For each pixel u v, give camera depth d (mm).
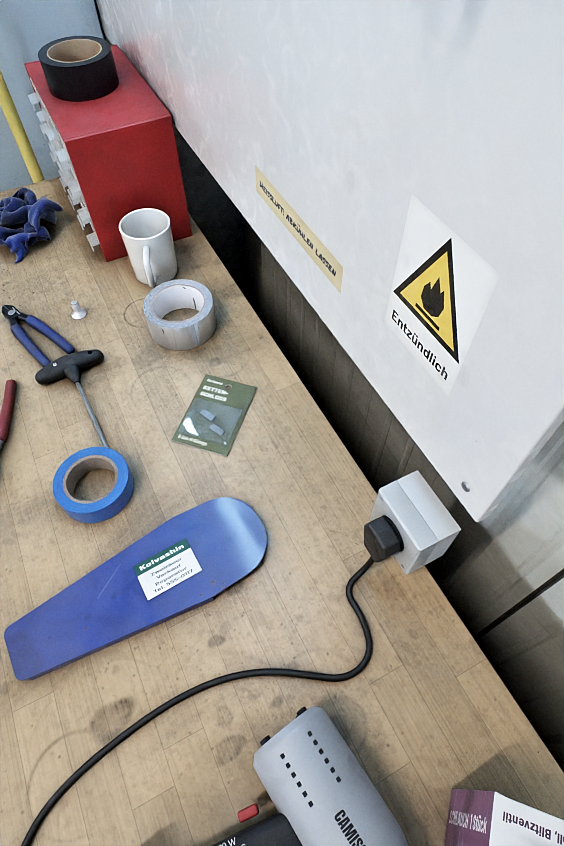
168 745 520
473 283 333
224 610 592
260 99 507
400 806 492
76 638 563
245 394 758
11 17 917
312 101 424
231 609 592
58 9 938
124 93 824
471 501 439
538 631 737
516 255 294
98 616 576
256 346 812
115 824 486
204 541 623
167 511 659
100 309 858
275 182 550
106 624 571
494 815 388
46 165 1121
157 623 579
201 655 566
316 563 621
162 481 683
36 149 1090
